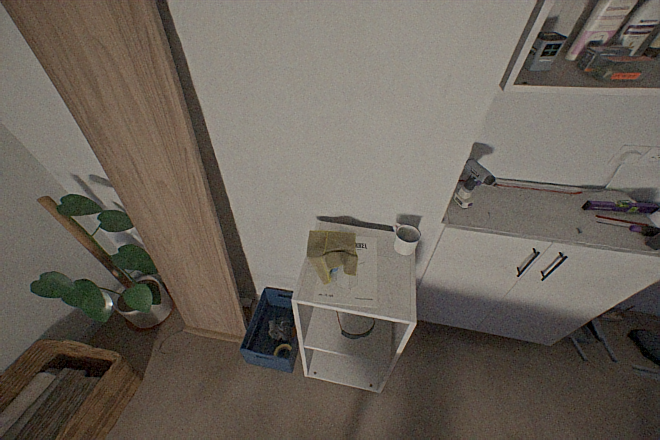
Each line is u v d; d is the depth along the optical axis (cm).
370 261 101.5
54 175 136.6
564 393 151.1
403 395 148.0
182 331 170.4
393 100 81.2
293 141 97.2
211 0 73.2
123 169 103.7
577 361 162.4
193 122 99.8
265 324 173.6
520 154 127.6
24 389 131.8
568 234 111.2
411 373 155.5
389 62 74.6
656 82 75.0
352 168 100.2
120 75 81.8
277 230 132.6
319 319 125.6
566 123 115.6
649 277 111.5
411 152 91.4
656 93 73.2
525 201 125.0
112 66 80.6
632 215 119.2
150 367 156.4
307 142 96.4
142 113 87.8
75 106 91.2
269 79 83.9
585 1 89.7
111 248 171.9
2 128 119.4
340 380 144.4
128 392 143.1
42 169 133.0
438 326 174.6
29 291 135.9
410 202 105.7
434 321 166.3
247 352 144.6
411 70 74.9
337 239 108.5
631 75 74.5
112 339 167.1
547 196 127.5
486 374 155.9
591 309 131.0
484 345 166.9
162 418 140.4
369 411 142.8
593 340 166.2
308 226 126.4
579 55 87.9
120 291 166.4
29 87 104.0
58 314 149.4
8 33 91.8
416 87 77.6
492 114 118.1
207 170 114.6
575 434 139.7
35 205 132.5
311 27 72.6
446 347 165.7
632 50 87.0
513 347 166.5
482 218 117.0
